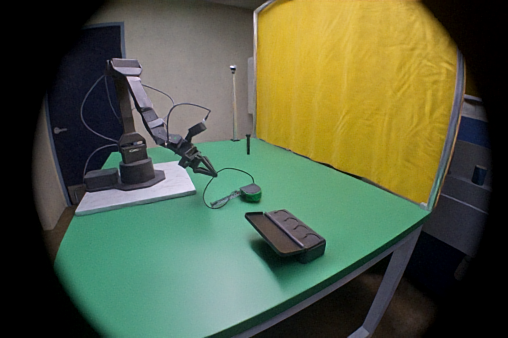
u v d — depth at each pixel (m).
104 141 2.222
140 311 0.306
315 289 0.381
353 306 1.198
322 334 1.039
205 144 1.455
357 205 0.662
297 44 1.107
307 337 1.026
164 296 0.339
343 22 0.828
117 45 1.978
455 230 0.765
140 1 1.923
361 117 0.845
